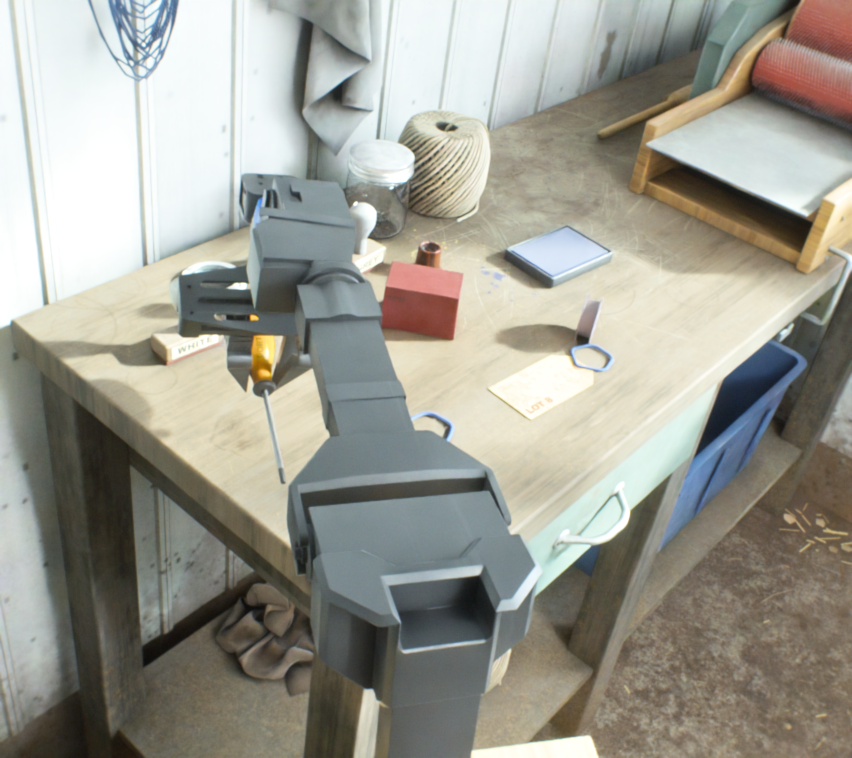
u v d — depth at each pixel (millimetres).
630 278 1190
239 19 1061
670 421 1039
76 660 1298
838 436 2045
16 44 891
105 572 1164
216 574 1551
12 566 1206
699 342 1103
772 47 1424
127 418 900
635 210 1326
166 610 1487
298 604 982
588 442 949
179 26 1014
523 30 1470
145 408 909
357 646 445
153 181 1079
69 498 1101
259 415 921
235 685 1417
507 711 1440
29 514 1185
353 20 1086
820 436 2002
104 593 1182
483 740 1399
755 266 1250
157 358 966
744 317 1155
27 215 986
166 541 1405
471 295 1119
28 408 1106
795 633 1853
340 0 1079
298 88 1182
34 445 1139
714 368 1071
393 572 438
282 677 1437
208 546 1498
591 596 1455
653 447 1089
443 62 1364
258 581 1658
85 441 1037
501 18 1415
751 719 1695
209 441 886
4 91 906
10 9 872
